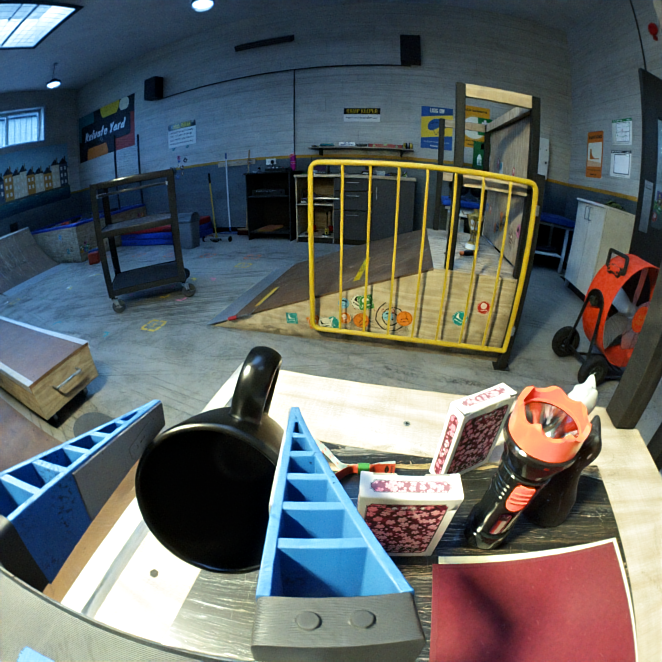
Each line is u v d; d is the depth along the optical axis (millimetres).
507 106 3175
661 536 161
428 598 184
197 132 4308
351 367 1700
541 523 222
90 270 3518
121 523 222
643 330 285
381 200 3695
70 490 76
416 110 3546
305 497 96
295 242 4230
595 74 2034
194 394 1475
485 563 201
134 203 5156
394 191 3607
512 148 1589
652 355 263
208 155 4463
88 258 3715
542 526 224
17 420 1018
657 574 127
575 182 3178
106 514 464
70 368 1204
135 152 4665
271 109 3945
